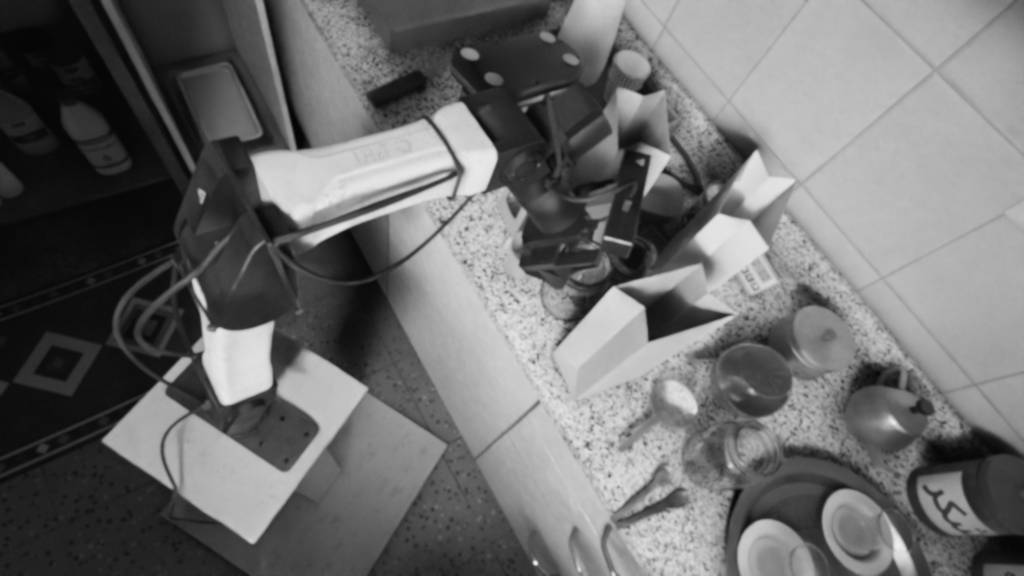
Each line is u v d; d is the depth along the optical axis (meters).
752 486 0.761
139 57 1.230
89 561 1.280
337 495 1.440
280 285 0.397
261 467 0.694
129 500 1.348
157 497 1.364
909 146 0.745
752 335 0.876
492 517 1.510
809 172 0.885
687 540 0.729
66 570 1.263
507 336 0.807
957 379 0.816
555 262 0.596
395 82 0.949
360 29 1.011
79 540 1.293
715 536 0.740
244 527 0.662
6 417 1.364
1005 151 0.659
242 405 0.600
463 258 0.845
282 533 1.376
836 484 0.801
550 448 0.904
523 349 0.800
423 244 0.569
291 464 0.694
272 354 0.759
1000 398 0.776
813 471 0.795
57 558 1.269
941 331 0.808
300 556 1.363
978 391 0.798
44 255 1.561
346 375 0.768
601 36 0.954
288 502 1.409
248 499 0.676
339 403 0.749
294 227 0.366
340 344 1.631
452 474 1.537
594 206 0.559
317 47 1.146
